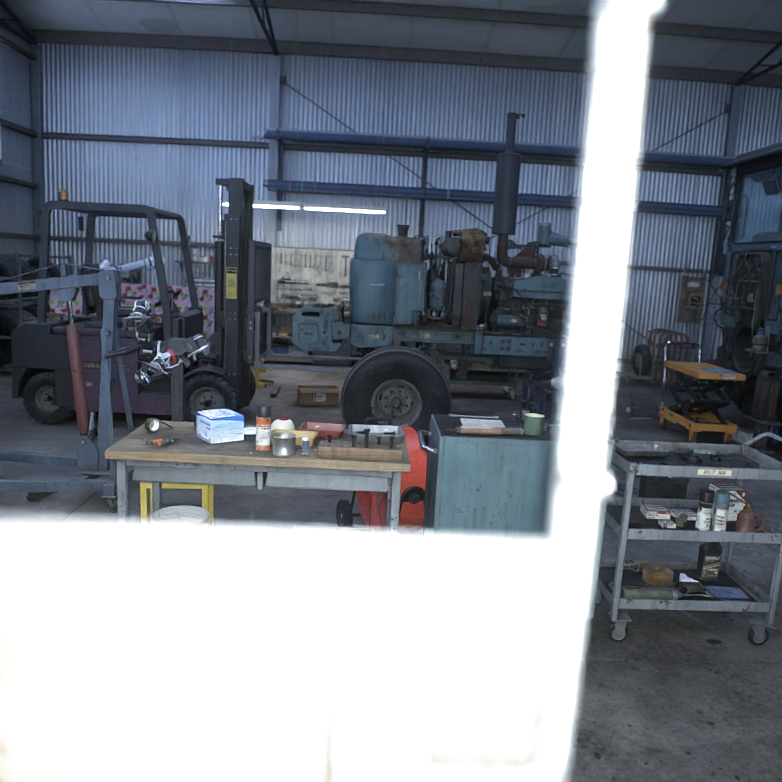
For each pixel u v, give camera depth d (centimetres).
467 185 1156.5
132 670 66.4
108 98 1118.3
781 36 1013.2
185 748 68.0
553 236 700.4
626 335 1208.2
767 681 301.2
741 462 334.5
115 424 698.7
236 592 65.2
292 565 64.9
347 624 66.0
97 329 662.0
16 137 1070.0
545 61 1123.1
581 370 62.0
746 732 265.7
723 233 1164.8
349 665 66.8
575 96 1134.7
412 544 64.5
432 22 1034.5
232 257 673.3
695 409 808.5
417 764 63.9
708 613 362.3
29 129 1095.8
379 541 64.4
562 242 700.8
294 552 64.4
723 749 255.4
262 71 1117.9
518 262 690.8
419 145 1097.8
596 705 279.6
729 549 364.0
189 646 66.1
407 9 995.9
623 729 265.1
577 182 1159.5
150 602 65.2
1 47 1010.6
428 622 66.2
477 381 932.4
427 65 1120.9
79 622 65.4
